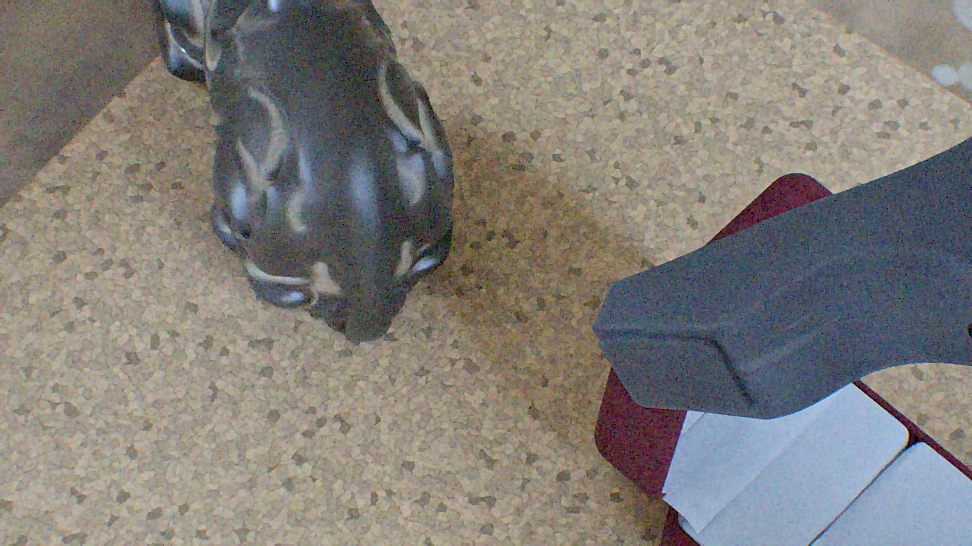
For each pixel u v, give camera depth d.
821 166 0.613
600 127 0.616
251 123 0.555
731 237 0.384
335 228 0.552
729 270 0.380
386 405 0.579
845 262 0.370
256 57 0.560
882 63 0.628
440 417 0.578
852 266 0.371
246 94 0.559
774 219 0.382
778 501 0.554
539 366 0.585
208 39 0.578
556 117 0.617
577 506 0.569
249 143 0.555
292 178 0.550
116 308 0.588
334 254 0.556
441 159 0.561
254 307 0.589
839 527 0.553
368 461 0.572
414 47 0.624
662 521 0.569
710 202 0.607
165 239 0.597
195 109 0.613
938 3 0.644
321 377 0.582
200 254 0.595
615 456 0.545
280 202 0.550
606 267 0.598
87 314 0.587
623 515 0.569
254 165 0.555
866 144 0.617
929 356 0.383
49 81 0.622
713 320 0.375
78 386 0.578
